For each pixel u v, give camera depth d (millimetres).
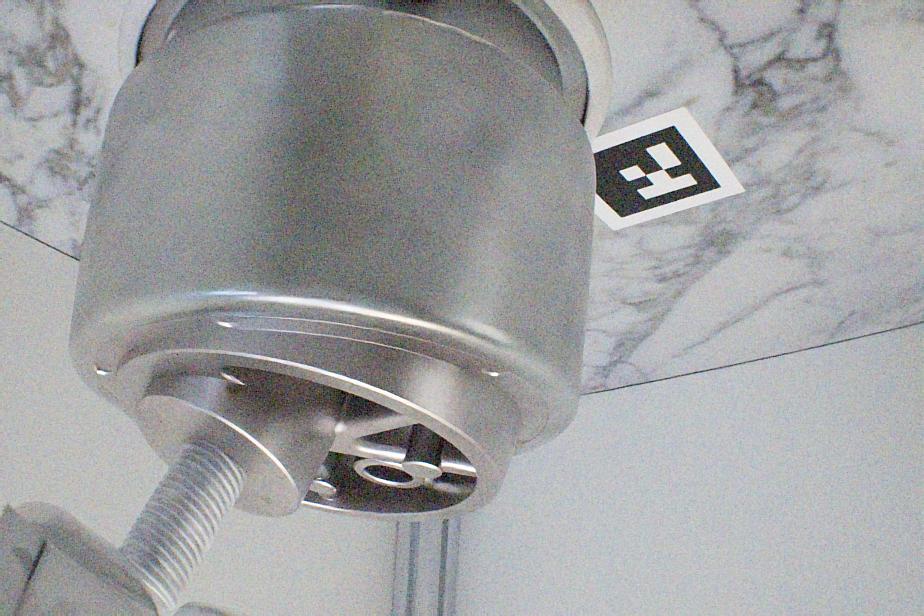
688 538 420
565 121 134
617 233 320
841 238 308
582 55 153
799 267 333
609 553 447
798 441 401
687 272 346
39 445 328
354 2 127
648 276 352
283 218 105
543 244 122
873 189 273
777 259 329
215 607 70
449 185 112
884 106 229
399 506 160
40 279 347
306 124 109
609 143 265
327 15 116
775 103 236
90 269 118
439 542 499
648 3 205
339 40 115
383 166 109
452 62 119
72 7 211
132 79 129
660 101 243
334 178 107
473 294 110
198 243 105
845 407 390
